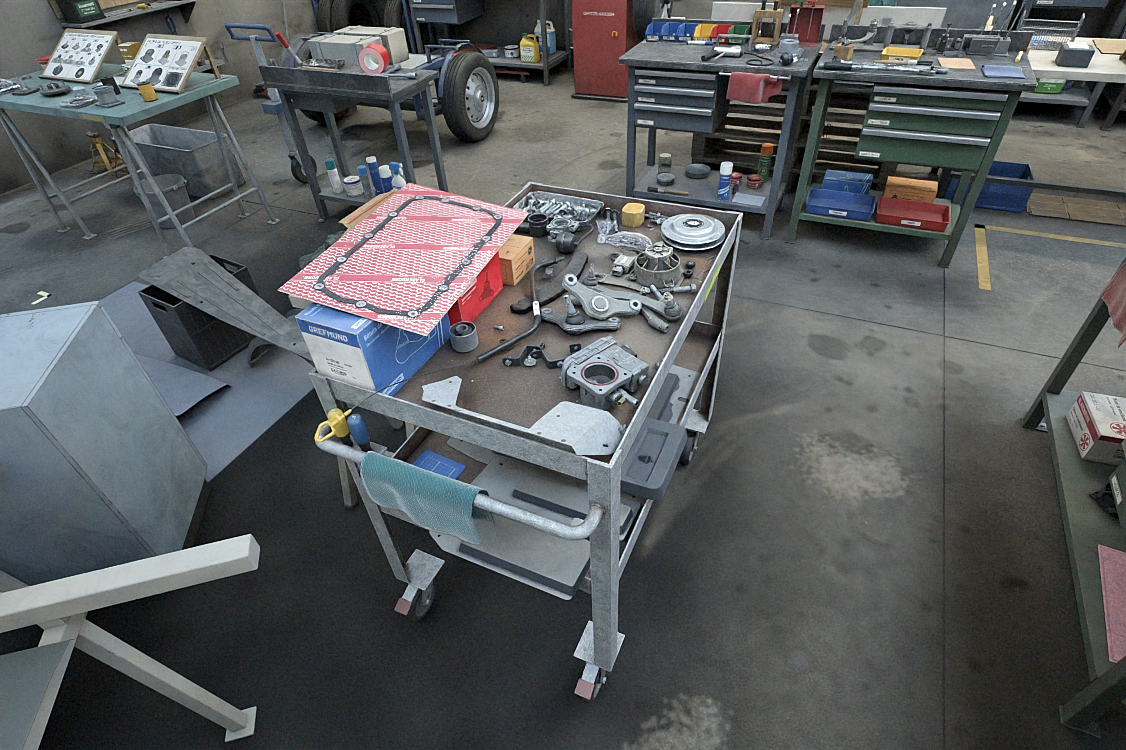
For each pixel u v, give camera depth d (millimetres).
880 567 1836
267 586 1894
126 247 3683
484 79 4613
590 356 1186
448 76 4313
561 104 5315
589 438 1032
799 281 3028
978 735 1486
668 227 1631
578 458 1015
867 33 2860
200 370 2735
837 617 1726
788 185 3738
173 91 3088
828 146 3508
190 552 1170
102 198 4269
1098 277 2922
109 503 1638
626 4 4800
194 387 2576
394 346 1189
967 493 2022
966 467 2103
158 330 2993
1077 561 1630
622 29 4923
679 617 1750
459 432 1120
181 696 1410
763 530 1955
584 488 1487
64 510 1624
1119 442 1811
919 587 1782
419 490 1133
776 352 2622
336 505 2120
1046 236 3230
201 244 3662
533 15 5988
